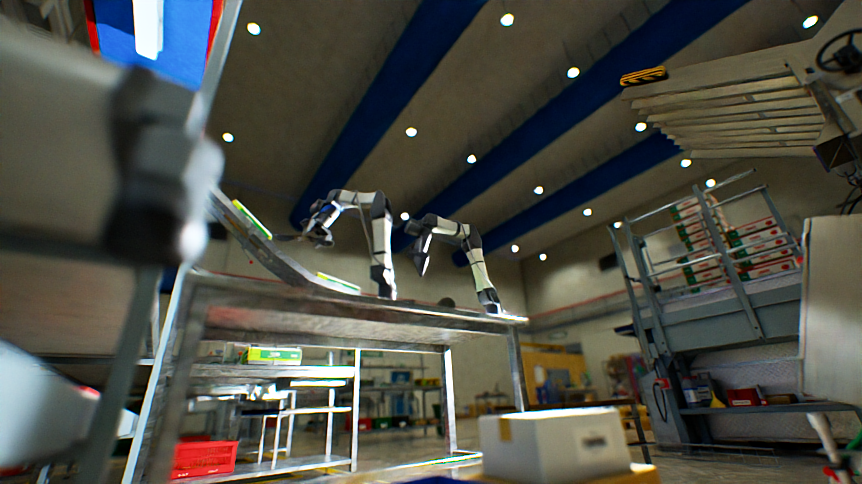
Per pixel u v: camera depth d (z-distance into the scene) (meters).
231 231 2.988
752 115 1.859
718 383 3.253
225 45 1.157
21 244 0.708
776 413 2.907
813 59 1.289
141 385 3.387
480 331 1.417
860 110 1.167
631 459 2.817
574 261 20.776
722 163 15.303
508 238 17.484
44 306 1.190
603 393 13.775
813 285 1.175
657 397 3.280
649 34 8.384
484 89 11.052
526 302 23.095
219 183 14.336
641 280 3.388
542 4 8.791
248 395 3.970
